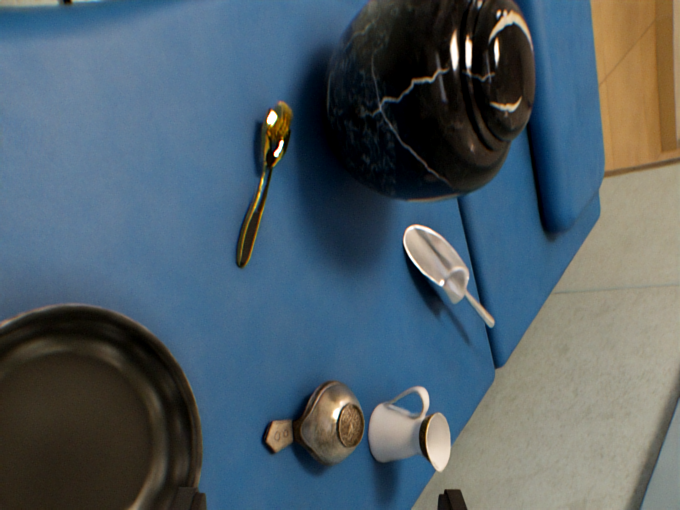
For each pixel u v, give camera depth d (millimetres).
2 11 523
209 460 667
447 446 875
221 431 677
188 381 639
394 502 945
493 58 618
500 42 620
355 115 683
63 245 537
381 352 893
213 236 652
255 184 691
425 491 1223
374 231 862
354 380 849
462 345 1076
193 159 628
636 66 3426
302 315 762
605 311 1495
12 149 510
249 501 715
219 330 665
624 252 1690
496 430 1291
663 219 1755
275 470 743
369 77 654
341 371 826
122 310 579
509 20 630
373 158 700
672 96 3761
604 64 3042
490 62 618
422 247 950
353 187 821
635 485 1040
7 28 515
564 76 1189
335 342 813
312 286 772
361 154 709
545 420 1258
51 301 532
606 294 1554
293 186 736
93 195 554
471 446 1280
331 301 801
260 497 728
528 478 1145
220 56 647
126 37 573
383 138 673
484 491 1161
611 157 3220
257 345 708
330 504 827
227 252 667
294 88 728
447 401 1049
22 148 515
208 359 657
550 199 1260
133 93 578
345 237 815
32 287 521
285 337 742
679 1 3530
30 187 518
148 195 592
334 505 833
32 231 520
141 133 584
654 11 3591
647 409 1173
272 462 739
